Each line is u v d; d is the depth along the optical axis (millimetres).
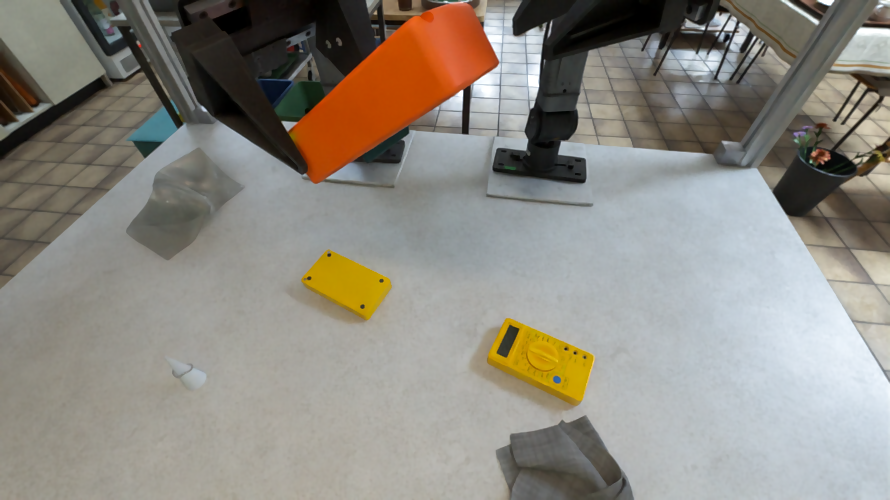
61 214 1943
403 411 476
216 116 269
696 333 539
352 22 270
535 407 476
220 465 439
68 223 1896
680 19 243
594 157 822
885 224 1776
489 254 645
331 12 273
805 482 414
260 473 433
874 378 488
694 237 661
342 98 228
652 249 645
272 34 276
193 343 544
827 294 577
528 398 484
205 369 518
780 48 1710
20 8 2281
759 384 488
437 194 751
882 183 1975
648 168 793
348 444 452
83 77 2696
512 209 718
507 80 2831
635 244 653
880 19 1528
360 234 682
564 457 417
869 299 1502
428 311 573
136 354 534
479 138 879
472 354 525
